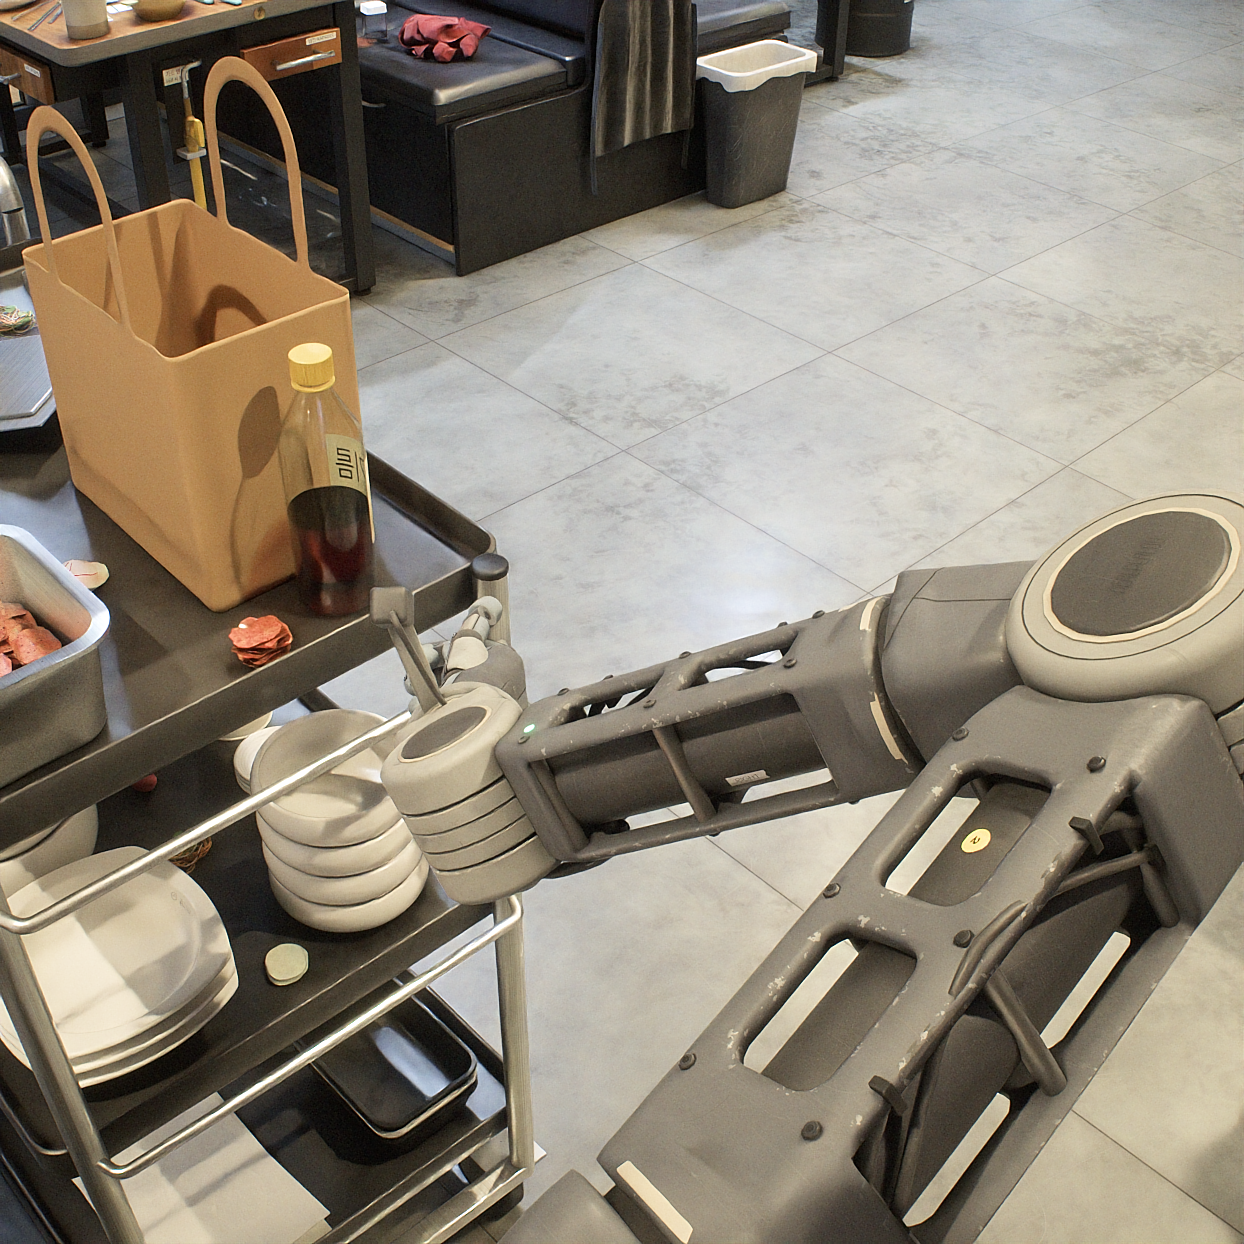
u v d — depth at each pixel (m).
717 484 2.743
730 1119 0.394
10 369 1.238
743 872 1.990
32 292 1.046
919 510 2.685
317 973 1.190
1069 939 0.425
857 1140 0.373
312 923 1.201
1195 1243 1.547
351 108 3.080
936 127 4.290
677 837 0.609
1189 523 0.473
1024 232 3.692
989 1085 0.412
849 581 2.511
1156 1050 1.756
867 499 2.711
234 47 2.808
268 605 1.037
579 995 1.824
